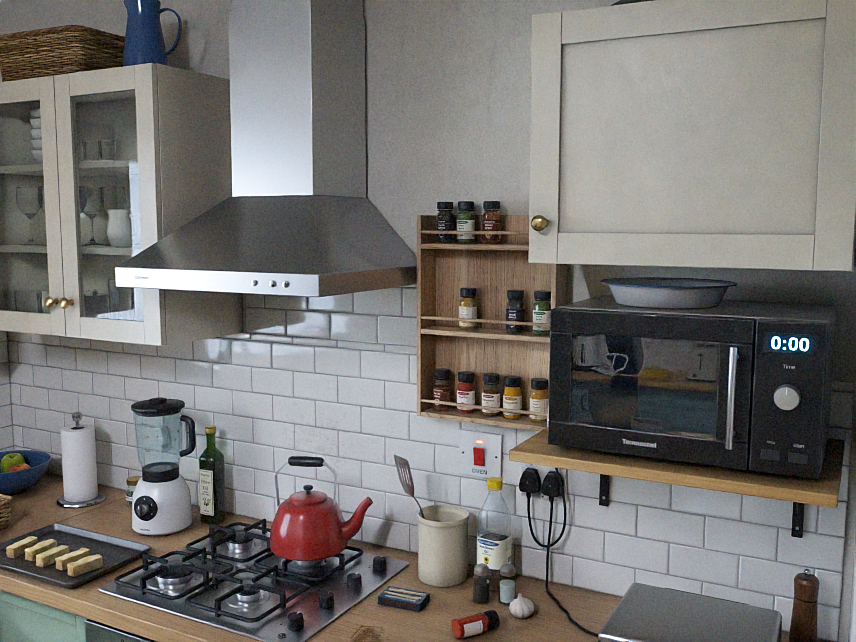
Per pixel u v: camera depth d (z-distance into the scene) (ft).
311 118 6.373
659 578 6.256
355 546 7.420
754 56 4.654
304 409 7.691
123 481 8.959
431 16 6.694
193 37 7.888
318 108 6.436
